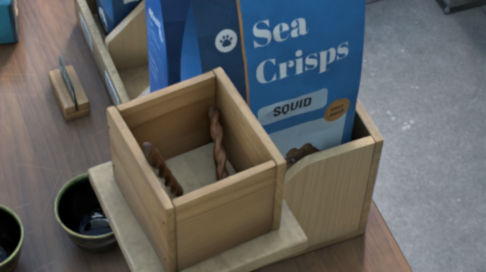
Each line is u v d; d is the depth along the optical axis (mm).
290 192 1215
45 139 1442
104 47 1466
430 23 2629
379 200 2275
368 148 1211
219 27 1035
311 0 1062
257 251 955
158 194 869
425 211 2259
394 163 2341
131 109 932
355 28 1106
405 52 2562
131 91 1483
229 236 937
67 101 1450
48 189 1388
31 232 1344
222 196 885
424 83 2498
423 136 2393
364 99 2460
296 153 1202
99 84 1509
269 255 956
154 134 974
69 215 1320
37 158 1420
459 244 2207
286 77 1103
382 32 2604
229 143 991
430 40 2591
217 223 912
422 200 2278
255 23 1049
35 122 1460
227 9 1030
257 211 930
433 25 2625
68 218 1317
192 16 1045
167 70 1211
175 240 899
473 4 2670
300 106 1140
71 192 1313
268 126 1139
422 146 2374
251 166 956
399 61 2542
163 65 1217
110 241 1279
